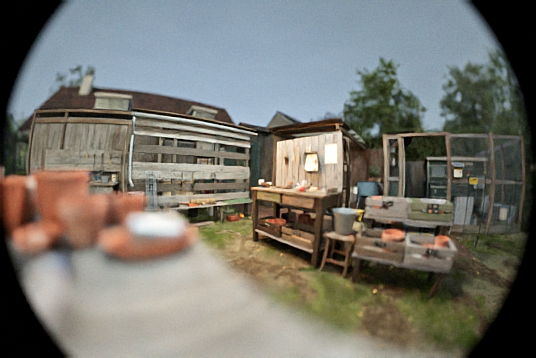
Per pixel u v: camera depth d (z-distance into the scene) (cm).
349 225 126.9
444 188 243.3
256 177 492.4
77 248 23.2
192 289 27.4
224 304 24.4
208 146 901.1
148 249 34.3
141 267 30.3
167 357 9.4
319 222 141.8
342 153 172.8
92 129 169.7
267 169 481.6
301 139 216.7
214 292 27.8
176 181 324.9
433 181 286.4
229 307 23.7
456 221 139.2
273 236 190.4
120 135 215.8
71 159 131.3
